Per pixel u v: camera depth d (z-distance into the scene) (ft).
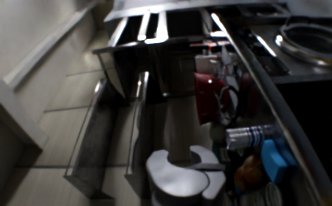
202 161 0.648
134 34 6.361
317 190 0.996
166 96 5.053
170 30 6.277
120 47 4.050
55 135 4.671
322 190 0.987
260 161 1.754
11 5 4.177
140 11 6.180
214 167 0.588
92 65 7.141
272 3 5.317
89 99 5.572
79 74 6.792
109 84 4.521
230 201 2.924
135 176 2.579
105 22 6.018
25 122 3.846
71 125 4.863
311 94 1.985
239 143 1.766
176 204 0.497
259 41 2.918
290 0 5.017
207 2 6.058
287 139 1.327
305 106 2.123
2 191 3.573
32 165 4.033
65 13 6.970
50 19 5.990
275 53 2.625
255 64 2.046
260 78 1.856
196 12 5.831
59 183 3.636
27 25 4.857
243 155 2.520
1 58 3.943
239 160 2.739
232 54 2.552
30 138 4.315
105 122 4.060
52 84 6.053
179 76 5.772
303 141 1.265
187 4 6.108
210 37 3.898
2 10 3.888
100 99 3.917
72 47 7.501
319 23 3.305
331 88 1.914
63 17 6.828
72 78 6.665
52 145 4.430
